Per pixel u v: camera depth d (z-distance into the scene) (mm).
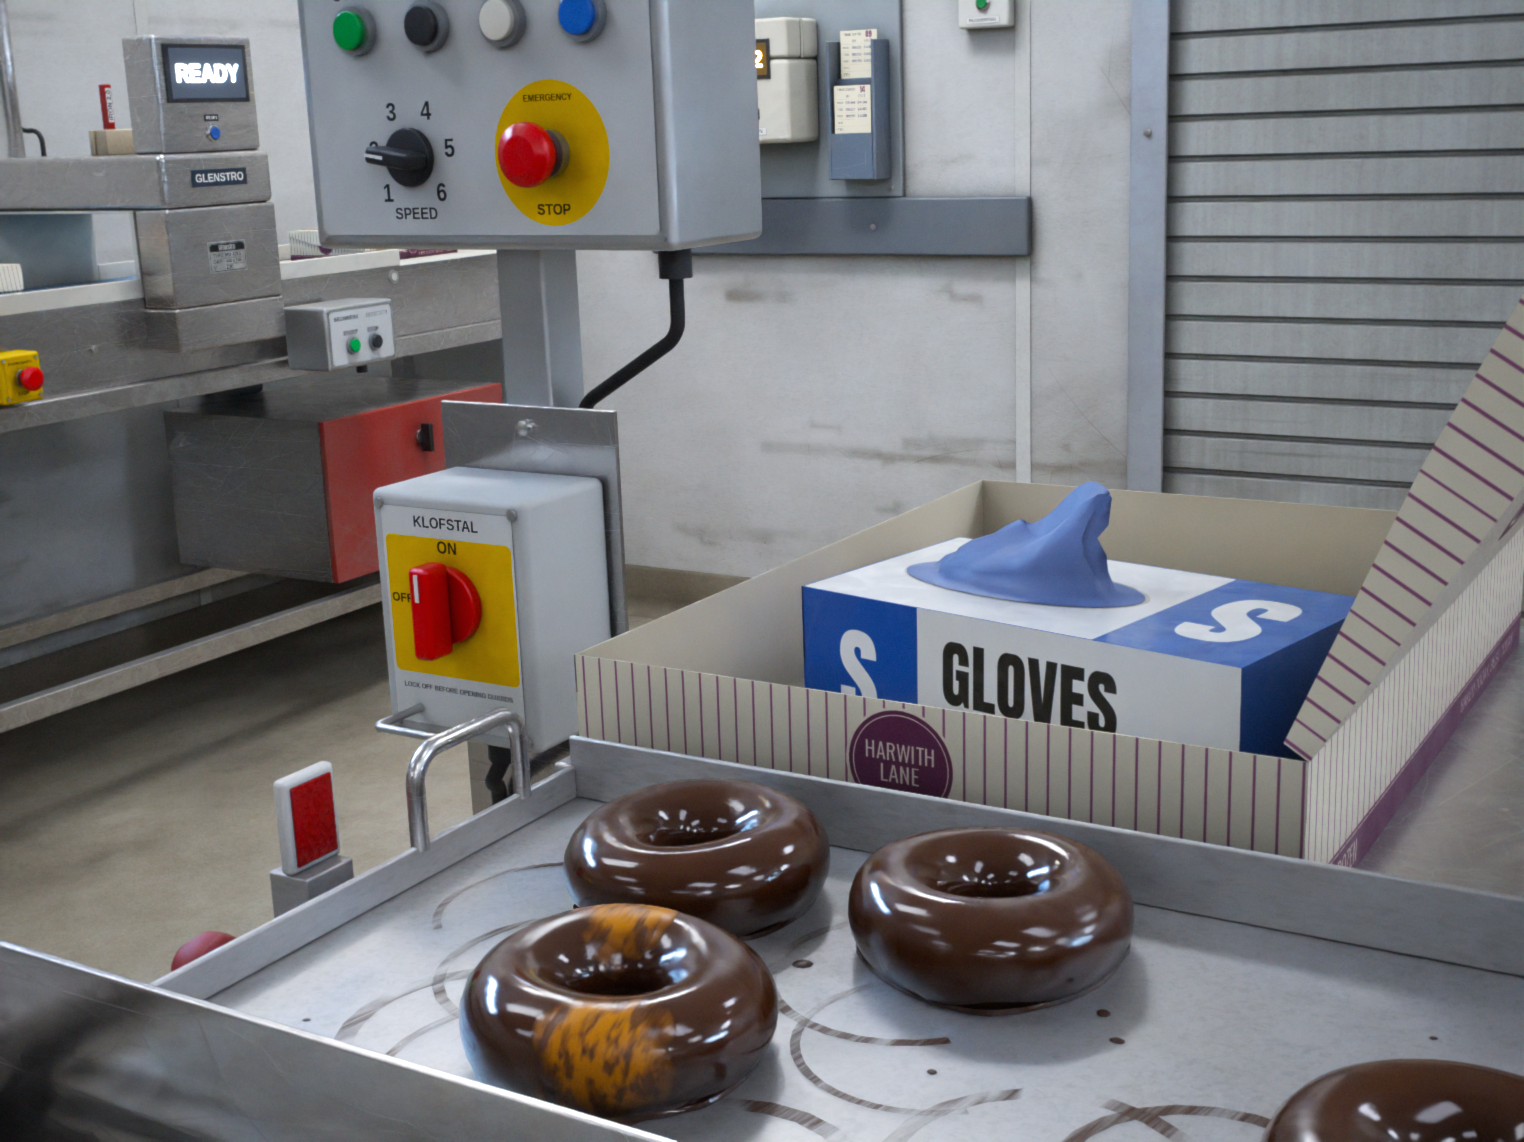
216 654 3490
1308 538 1032
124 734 3709
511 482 1237
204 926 2794
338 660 4172
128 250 3966
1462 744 835
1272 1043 538
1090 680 744
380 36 1220
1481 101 3220
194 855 3071
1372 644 607
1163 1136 492
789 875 619
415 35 1190
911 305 3934
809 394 4111
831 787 688
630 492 4425
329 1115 445
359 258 3753
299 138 4361
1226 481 3607
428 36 1184
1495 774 797
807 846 631
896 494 4055
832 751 731
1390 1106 449
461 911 649
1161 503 1072
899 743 714
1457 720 856
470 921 640
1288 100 3387
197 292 3294
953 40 3753
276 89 4285
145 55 3179
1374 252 3369
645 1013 507
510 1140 415
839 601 828
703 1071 507
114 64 3891
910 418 3995
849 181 3926
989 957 555
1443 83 3245
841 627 830
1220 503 1054
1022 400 3849
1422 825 745
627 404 4372
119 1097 488
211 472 3856
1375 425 3437
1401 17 3256
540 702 1206
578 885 627
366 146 1247
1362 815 707
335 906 637
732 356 4192
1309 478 3532
